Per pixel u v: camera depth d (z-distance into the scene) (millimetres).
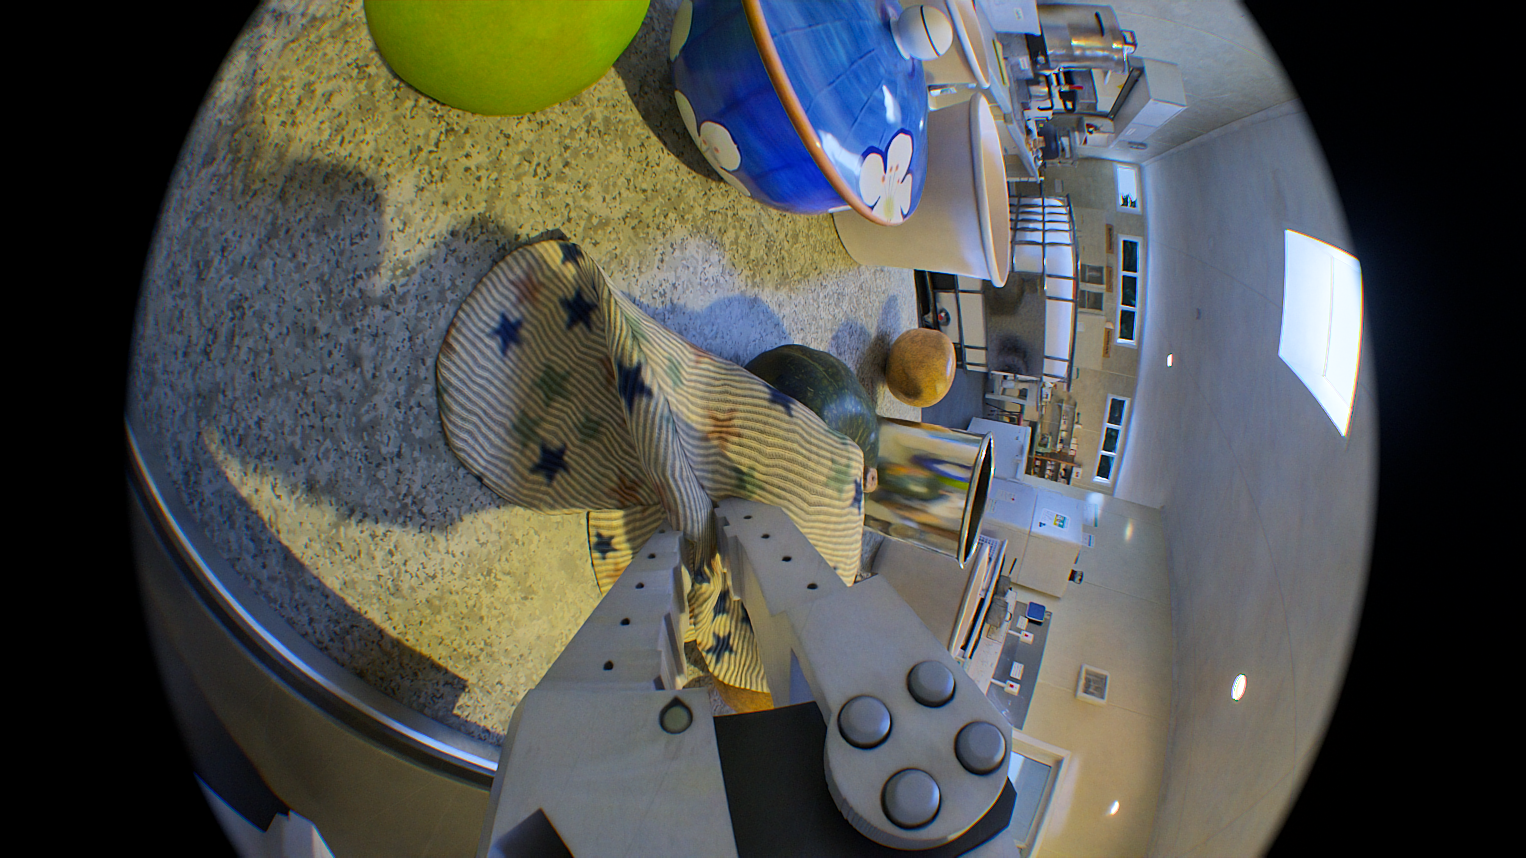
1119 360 4910
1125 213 3768
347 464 58
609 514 114
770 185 95
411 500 72
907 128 80
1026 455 3690
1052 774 1644
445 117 58
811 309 179
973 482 157
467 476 84
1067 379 2079
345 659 55
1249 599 786
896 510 186
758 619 77
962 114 116
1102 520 3212
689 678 158
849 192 80
